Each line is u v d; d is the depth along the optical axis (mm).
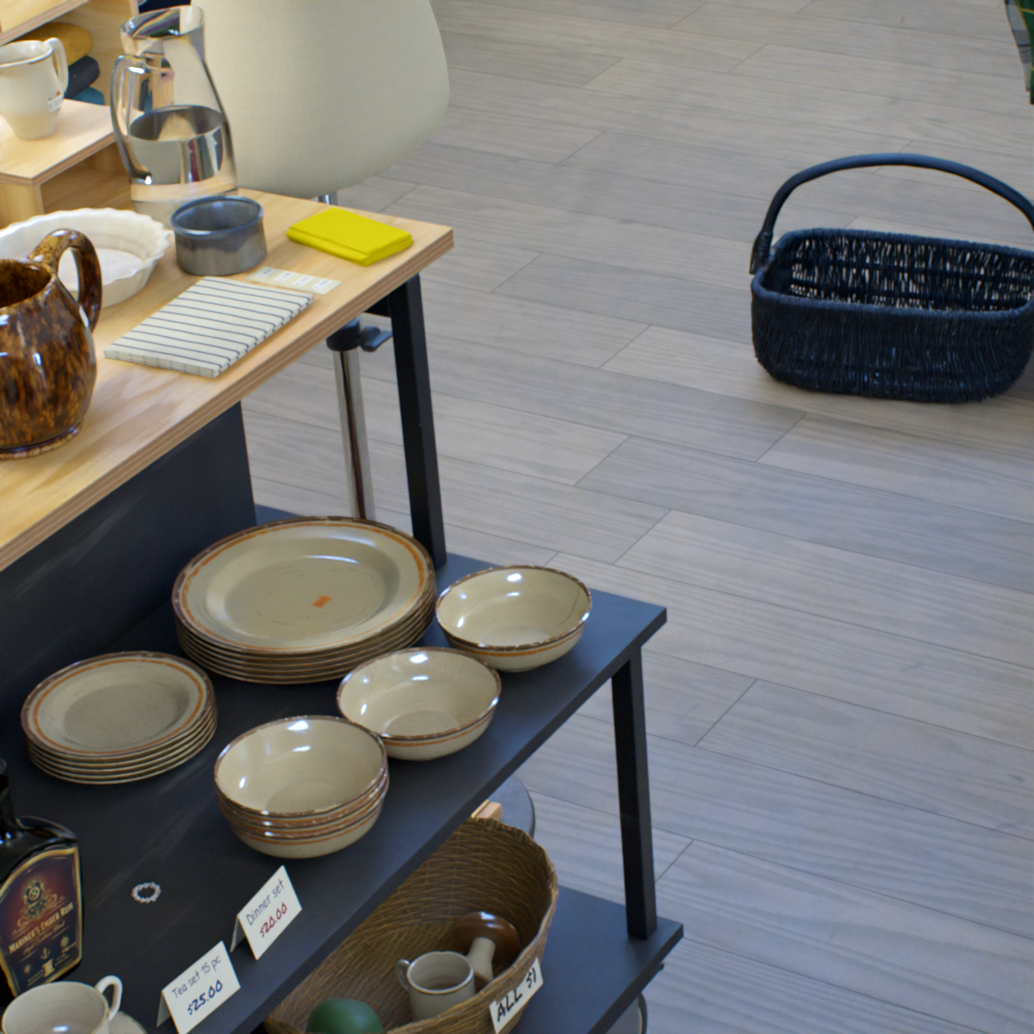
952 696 3852
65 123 2966
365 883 2551
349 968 3076
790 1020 3300
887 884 3507
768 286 4696
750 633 4025
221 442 3021
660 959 3084
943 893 3484
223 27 3024
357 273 2761
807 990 3344
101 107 2998
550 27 6194
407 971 2965
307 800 2615
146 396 2566
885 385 4565
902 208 5240
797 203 5293
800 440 4503
